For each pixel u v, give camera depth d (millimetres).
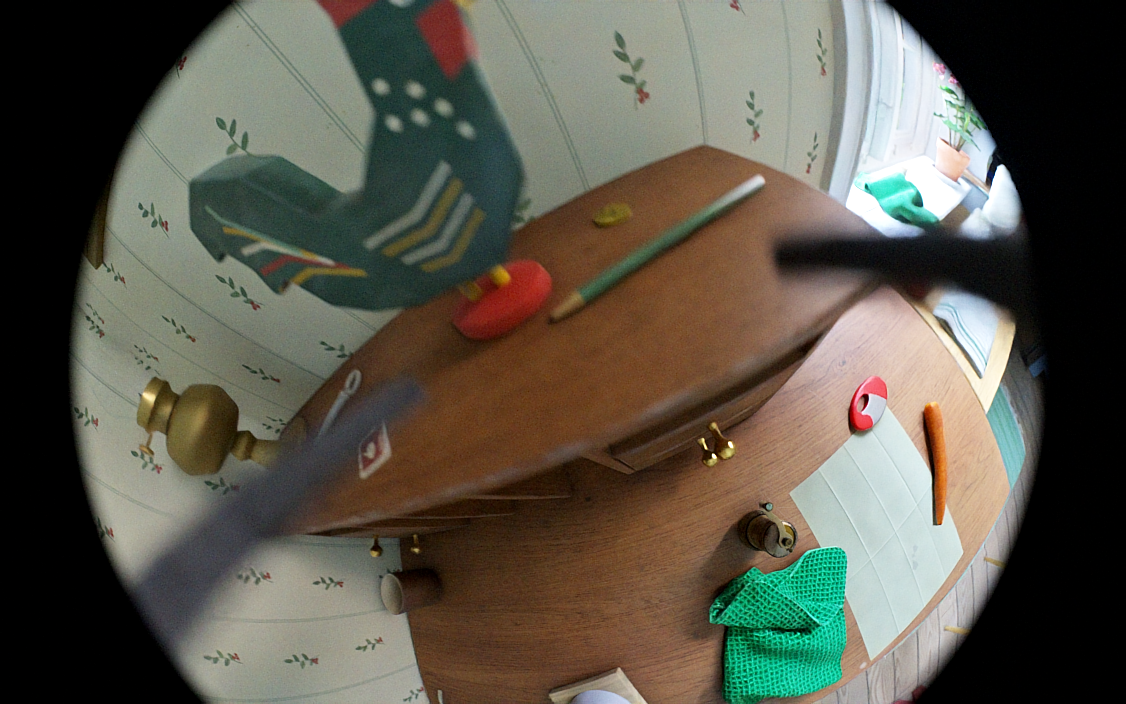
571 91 120
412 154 56
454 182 67
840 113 106
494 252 93
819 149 160
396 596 285
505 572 305
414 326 177
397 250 83
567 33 84
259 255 61
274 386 231
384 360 176
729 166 121
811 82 94
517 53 92
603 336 99
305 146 88
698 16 68
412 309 195
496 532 343
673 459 297
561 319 113
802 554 172
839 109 104
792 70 90
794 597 148
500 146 61
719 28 74
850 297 60
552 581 277
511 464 89
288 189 52
